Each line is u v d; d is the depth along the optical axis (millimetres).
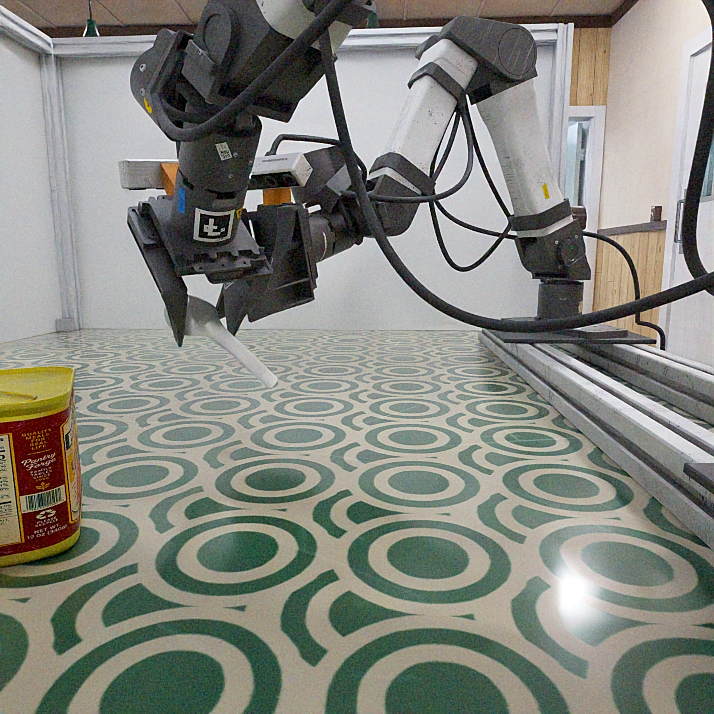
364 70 1141
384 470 408
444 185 1168
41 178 1161
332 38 380
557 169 1126
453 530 317
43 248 1170
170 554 292
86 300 1259
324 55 337
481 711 190
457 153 1156
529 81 721
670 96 3782
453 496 362
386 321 1223
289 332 1192
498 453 443
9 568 279
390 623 236
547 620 237
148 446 462
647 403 434
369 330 1222
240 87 391
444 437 483
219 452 447
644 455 386
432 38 720
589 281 5092
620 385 497
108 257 1239
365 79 1143
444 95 692
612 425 424
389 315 1220
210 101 386
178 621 237
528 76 719
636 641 224
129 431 503
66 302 1235
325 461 426
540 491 370
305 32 268
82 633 230
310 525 323
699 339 3427
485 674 207
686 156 3584
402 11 4651
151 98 408
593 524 323
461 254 1189
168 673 208
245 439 479
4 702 194
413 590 259
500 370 775
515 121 731
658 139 3943
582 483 383
